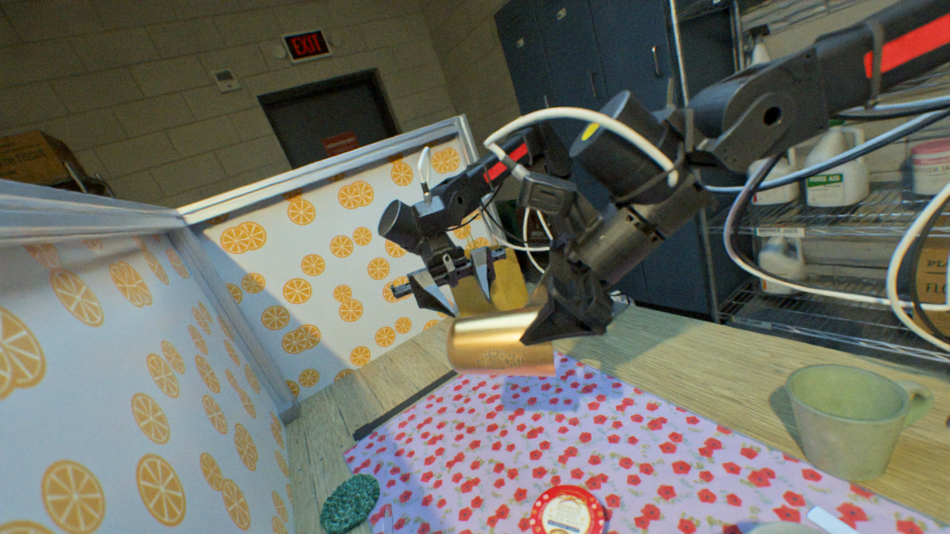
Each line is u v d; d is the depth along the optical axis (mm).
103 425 304
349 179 986
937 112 338
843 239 1588
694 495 438
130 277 501
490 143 322
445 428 698
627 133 260
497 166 636
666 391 597
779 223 1755
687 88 1387
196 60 2529
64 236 364
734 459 460
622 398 615
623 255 315
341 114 3221
